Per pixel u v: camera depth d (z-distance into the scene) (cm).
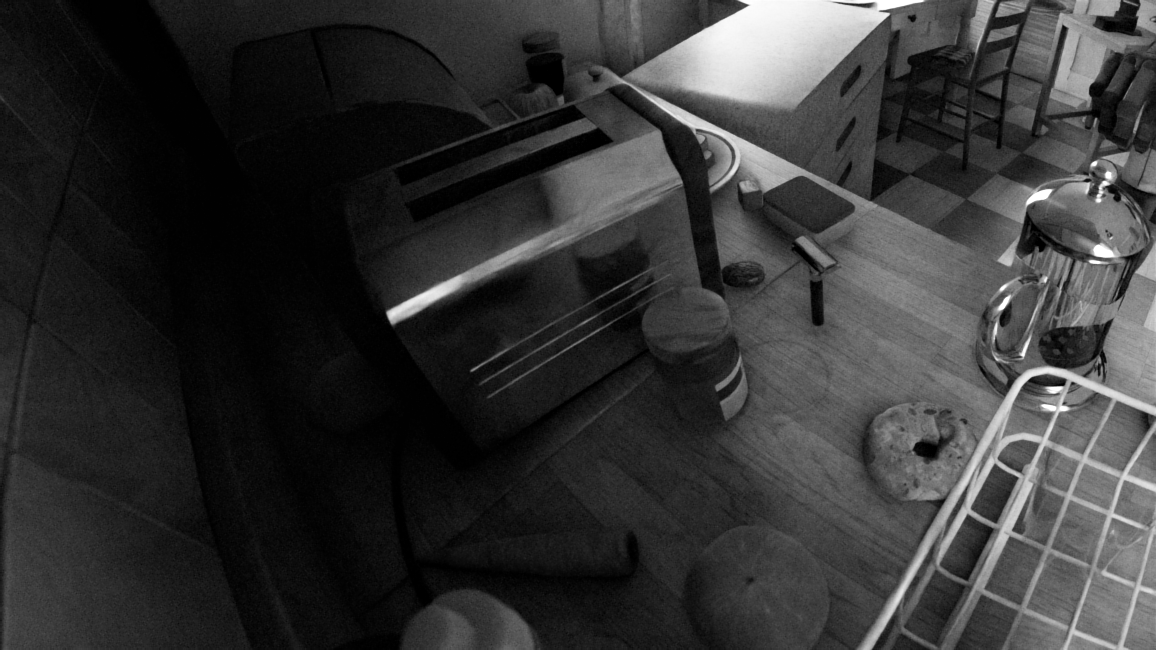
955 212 230.4
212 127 43.7
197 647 7.5
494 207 24.7
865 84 141.3
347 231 18.3
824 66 107.3
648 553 27.2
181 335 16.1
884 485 35.4
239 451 14.8
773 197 56.8
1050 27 543.9
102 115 16.3
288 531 15.0
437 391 21.9
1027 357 45.3
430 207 23.2
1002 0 217.7
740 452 35.6
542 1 69.2
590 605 23.1
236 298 24.3
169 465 10.8
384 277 18.6
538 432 30.4
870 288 53.9
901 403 43.6
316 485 19.3
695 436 35.4
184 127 32.5
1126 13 268.3
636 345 37.0
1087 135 330.2
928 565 30.9
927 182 244.8
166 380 13.3
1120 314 200.7
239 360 20.0
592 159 30.6
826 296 51.3
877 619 20.8
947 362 48.5
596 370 33.9
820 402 41.4
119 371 10.4
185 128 32.7
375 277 18.2
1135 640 31.0
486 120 39.9
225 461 13.6
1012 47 258.2
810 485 35.3
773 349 44.4
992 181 258.7
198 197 25.2
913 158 259.7
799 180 60.7
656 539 28.2
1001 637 29.7
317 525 17.8
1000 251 215.5
